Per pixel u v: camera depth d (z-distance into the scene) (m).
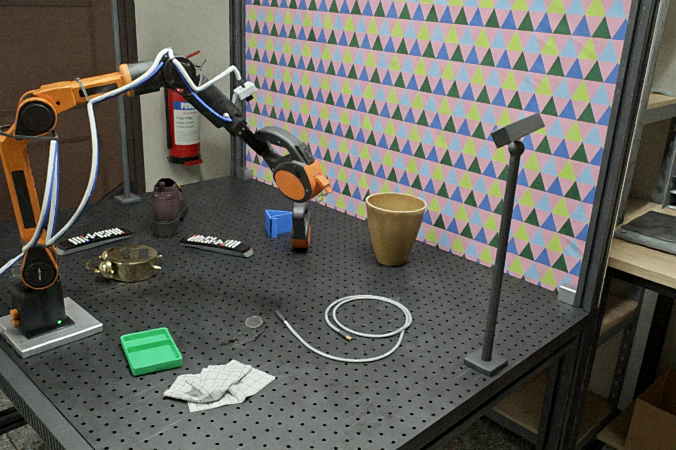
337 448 0.976
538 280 1.547
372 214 1.560
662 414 1.792
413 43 1.654
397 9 1.666
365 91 1.806
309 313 1.366
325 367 1.177
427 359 1.219
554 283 1.519
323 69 1.903
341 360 1.196
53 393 1.066
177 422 1.012
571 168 1.427
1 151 1.093
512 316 1.396
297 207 1.576
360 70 1.802
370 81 1.785
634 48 1.249
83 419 1.008
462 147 1.618
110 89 1.131
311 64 1.934
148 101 2.989
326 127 1.948
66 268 1.514
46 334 1.205
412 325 1.338
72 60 2.697
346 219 1.918
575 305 1.449
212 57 3.159
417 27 1.634
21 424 1.915
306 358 1.202
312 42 1.911
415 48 1.653
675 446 1.784
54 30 2.613
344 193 1.956
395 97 1.735
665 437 1.800
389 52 1.715
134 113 2.940
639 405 1.836
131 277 1.458
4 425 1.888
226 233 1.768
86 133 2.828
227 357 1.193
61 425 0.996
